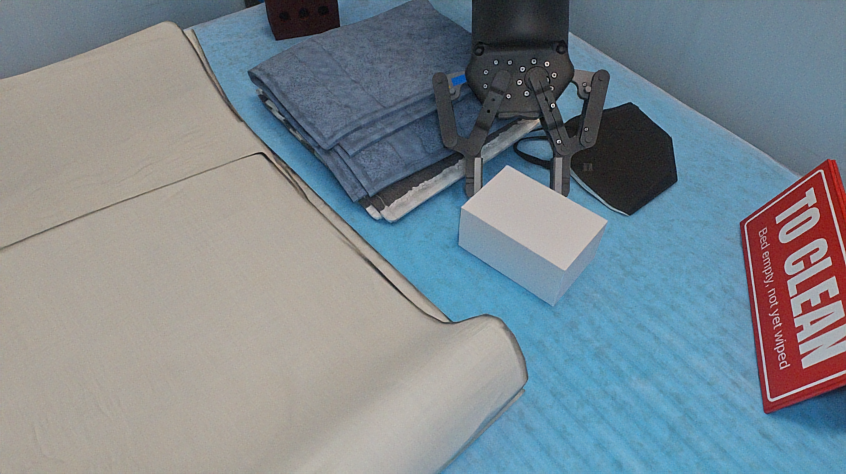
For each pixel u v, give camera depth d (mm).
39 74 497
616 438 372
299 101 516
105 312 413
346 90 524
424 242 474
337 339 410
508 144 529
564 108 585
